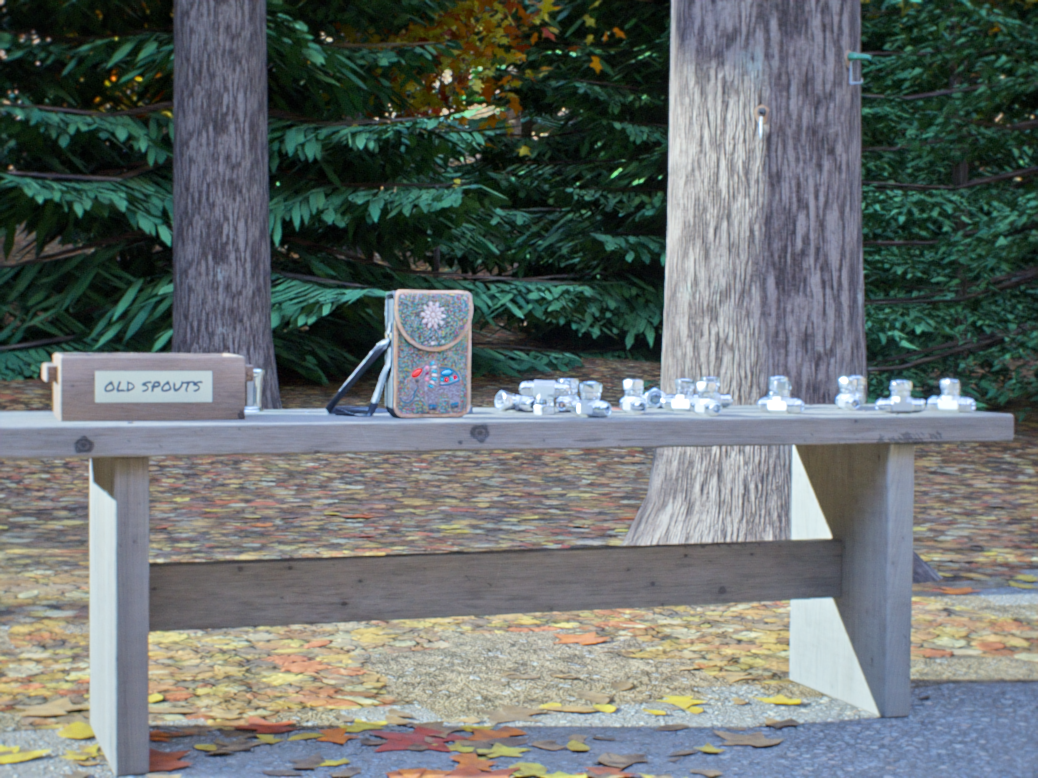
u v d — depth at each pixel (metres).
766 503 3.859
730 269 3.893
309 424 2.311
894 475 2.624
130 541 2.260
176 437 2.254
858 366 3.992
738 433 2.515
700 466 3.904
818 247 3.895
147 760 2.278
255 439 2.288
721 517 3.871
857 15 3.974
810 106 3.885
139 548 2.264
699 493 3.898
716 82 3.907
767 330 3.877
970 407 2.695
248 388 2.564
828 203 3.902
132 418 2.325
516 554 2.573
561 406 2.628
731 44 3.889
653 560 2.644
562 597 2.599
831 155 3.901
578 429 2.435
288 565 2.462
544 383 2.557
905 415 2.623
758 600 2.705
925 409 2.816
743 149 3.880
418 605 2.527
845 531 2.742
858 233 4.003
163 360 2.334
